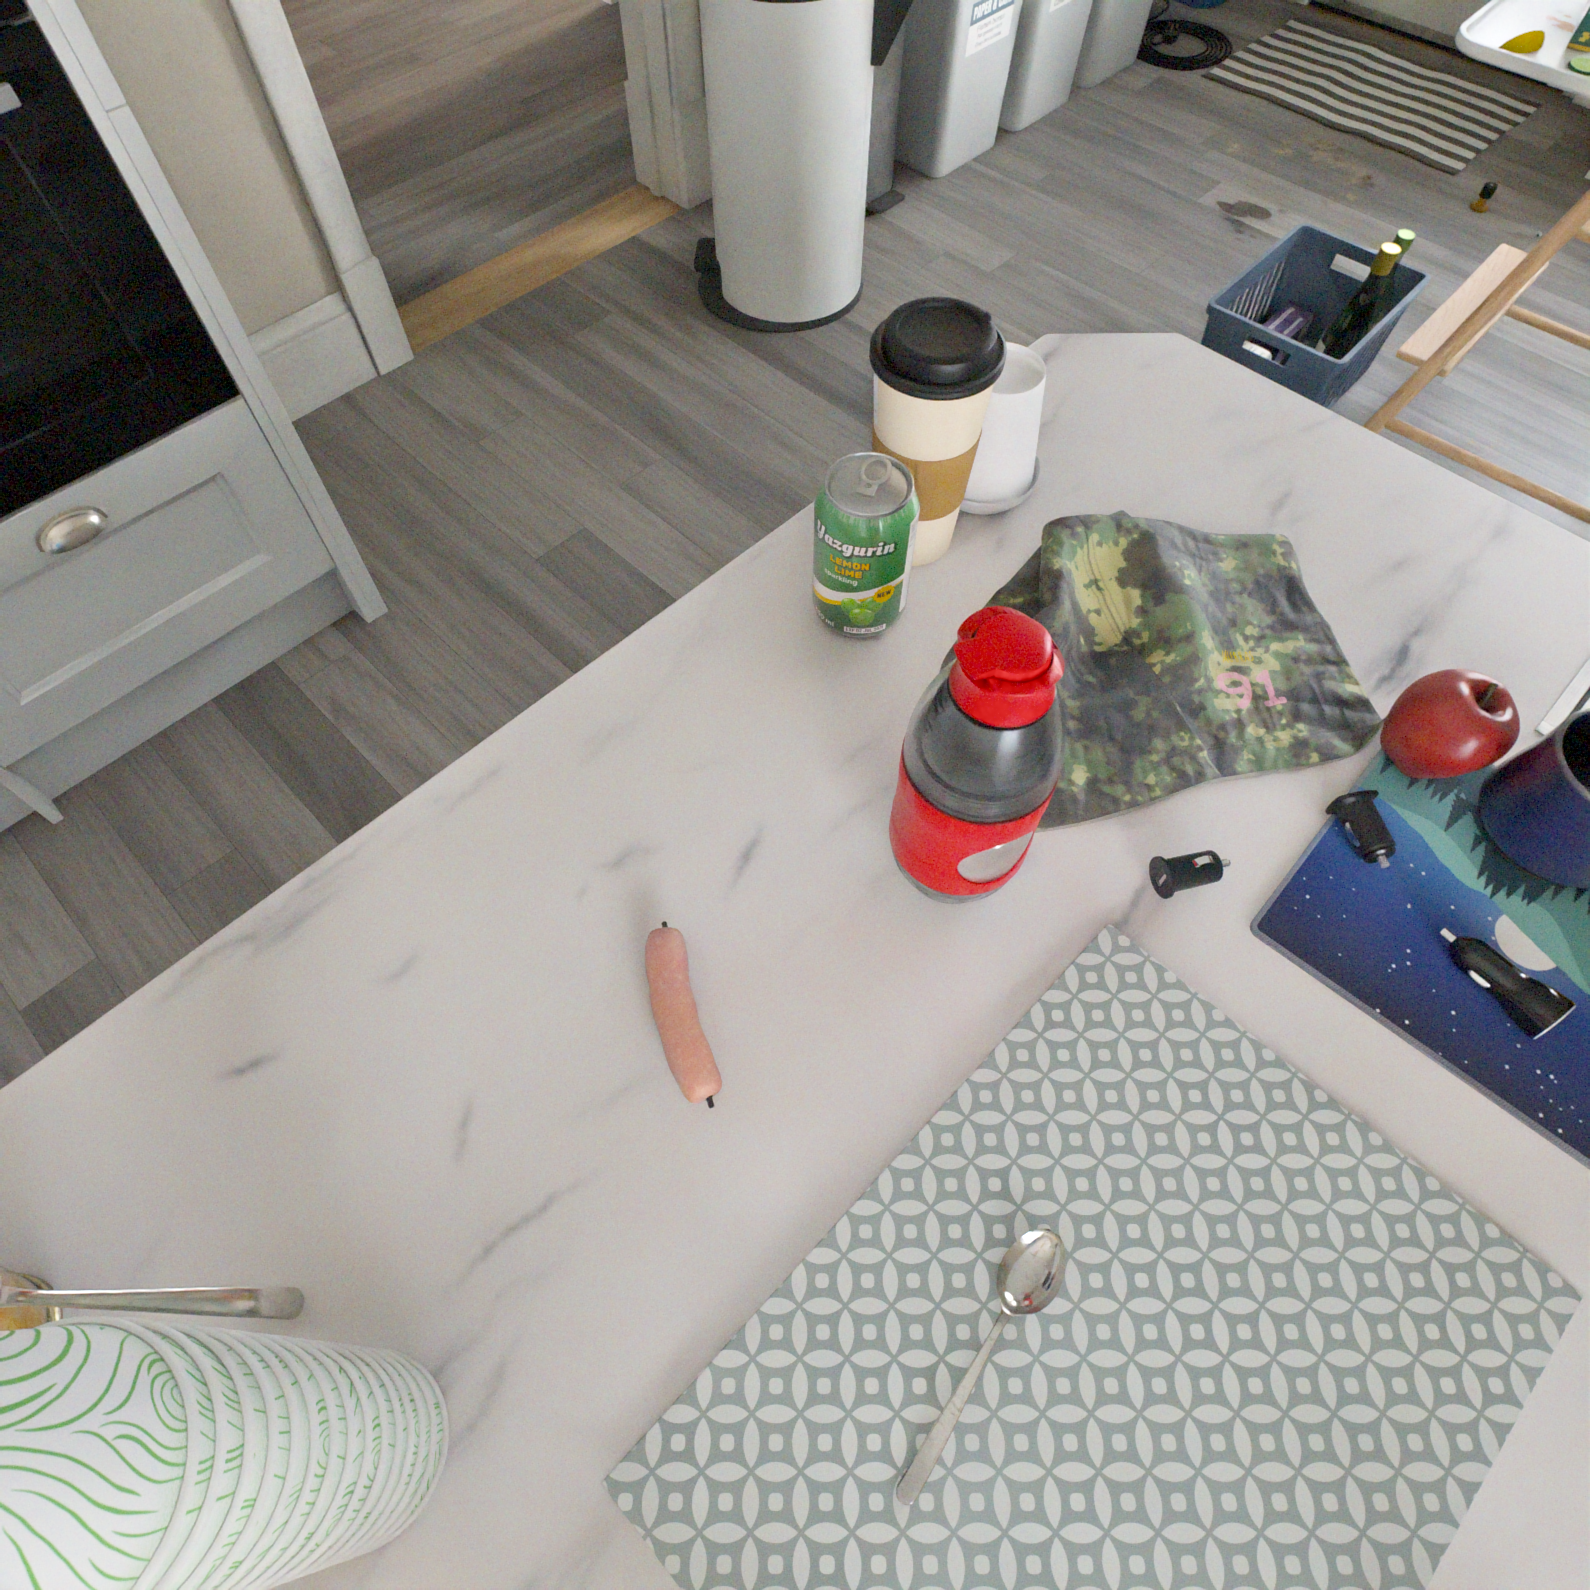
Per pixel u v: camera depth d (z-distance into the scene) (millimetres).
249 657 1811
